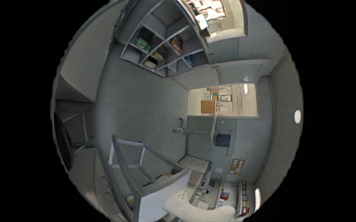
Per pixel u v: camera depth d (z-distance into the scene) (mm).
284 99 401
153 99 1201
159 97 1312
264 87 912
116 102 710
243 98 3422
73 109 263
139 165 775
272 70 559
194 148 2034
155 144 1218
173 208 172
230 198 640
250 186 661
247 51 574
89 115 434
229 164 1327
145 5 191
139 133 975
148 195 147
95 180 126
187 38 657
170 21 421
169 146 1538
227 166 1347
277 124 623
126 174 215
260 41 280
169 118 1549
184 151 2133
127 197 526
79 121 325
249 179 823
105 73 550
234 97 4978
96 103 504
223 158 1465
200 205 507
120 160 299
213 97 5812
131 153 832
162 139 1368
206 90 4695
